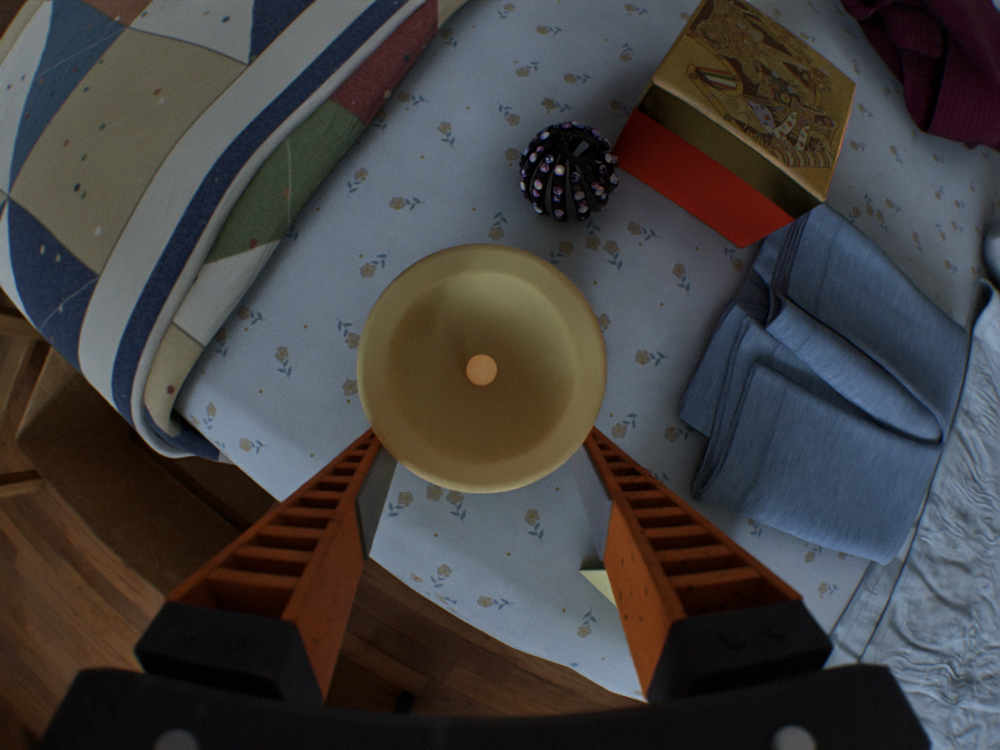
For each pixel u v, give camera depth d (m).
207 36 0.225
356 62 0.229
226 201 0.220
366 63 0.235
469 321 0.155
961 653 0.247
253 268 0.228
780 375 0.231
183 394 0.240
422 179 0.249
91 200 0.215
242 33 0.226
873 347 0.231
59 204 0.212
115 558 0.778
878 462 0.231
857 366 0.223
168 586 0.526
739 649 0.061
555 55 0.258
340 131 0.233
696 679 0.058
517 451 0.139
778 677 0.060
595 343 0.139
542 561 0.239
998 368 0.260
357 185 0.246
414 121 0.251
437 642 0.810
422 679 0.804
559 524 0.240
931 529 0.249
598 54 0.260
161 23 0.224
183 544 0.643
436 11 0.236
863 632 0.244
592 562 0.239
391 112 0.250
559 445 0.138
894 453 0.229
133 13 0.223
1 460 0.766
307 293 0.240
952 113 0.232
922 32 0.224
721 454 0.229
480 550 0.238
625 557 0.097
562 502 0.241
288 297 0.240
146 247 0.215
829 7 0.277
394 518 0.238
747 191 0.205
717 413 0.235
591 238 0.251
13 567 0.752
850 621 0.244
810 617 0.065
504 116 0.254
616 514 0.105
